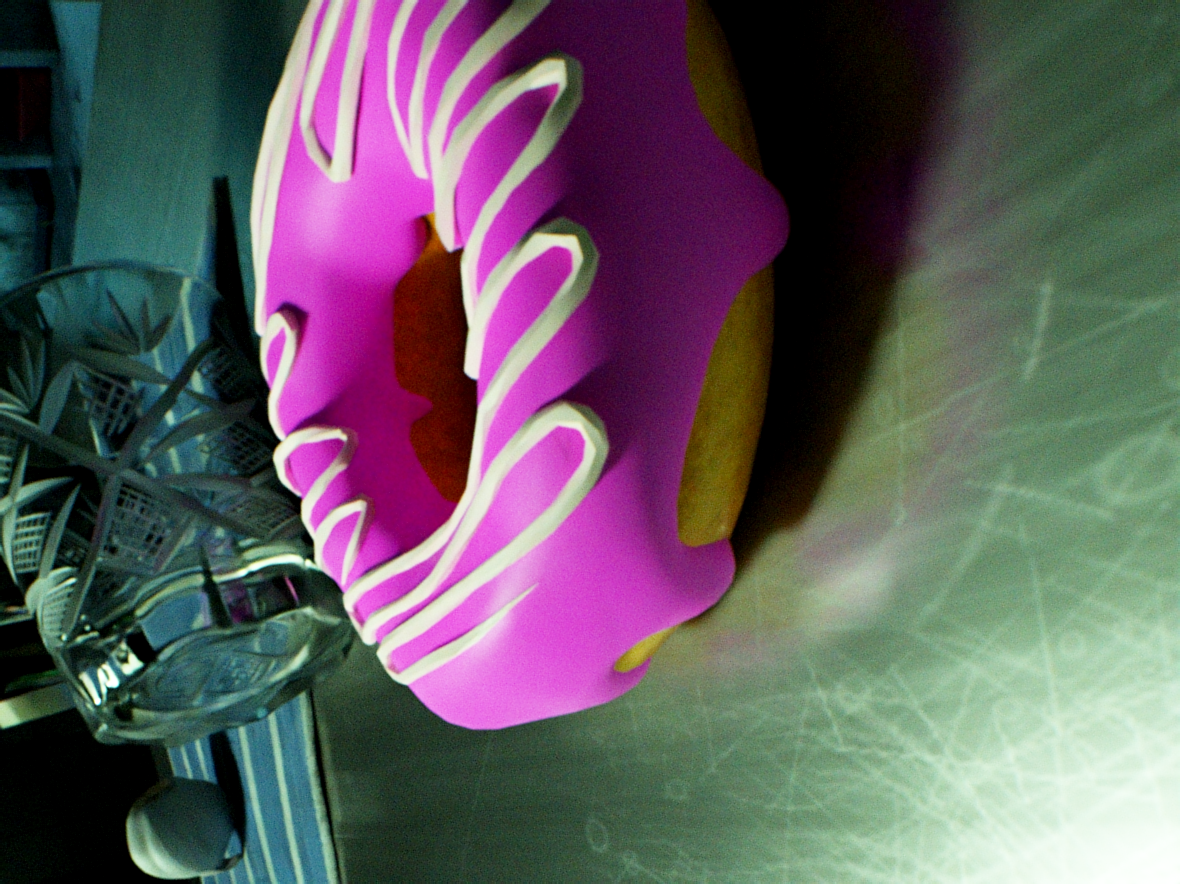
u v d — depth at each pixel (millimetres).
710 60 102
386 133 126
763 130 113
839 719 127
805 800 137
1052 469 95
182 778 462
